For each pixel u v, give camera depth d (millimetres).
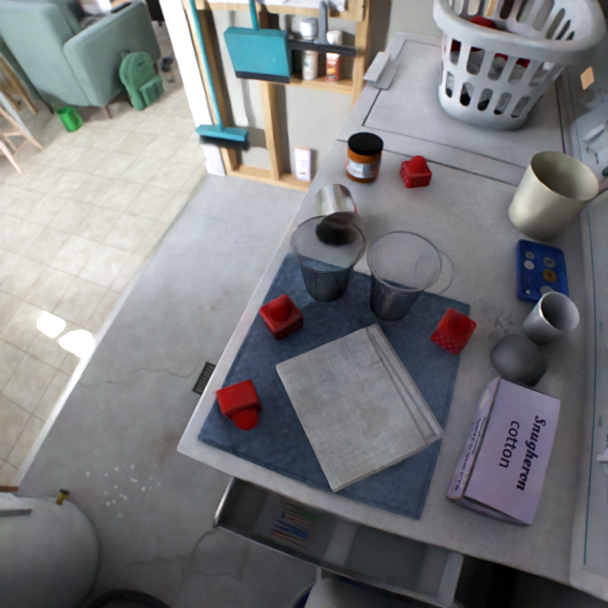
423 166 650
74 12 2338
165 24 3306
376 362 512
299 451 463
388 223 643
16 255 1839
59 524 1028
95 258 1793
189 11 1227
